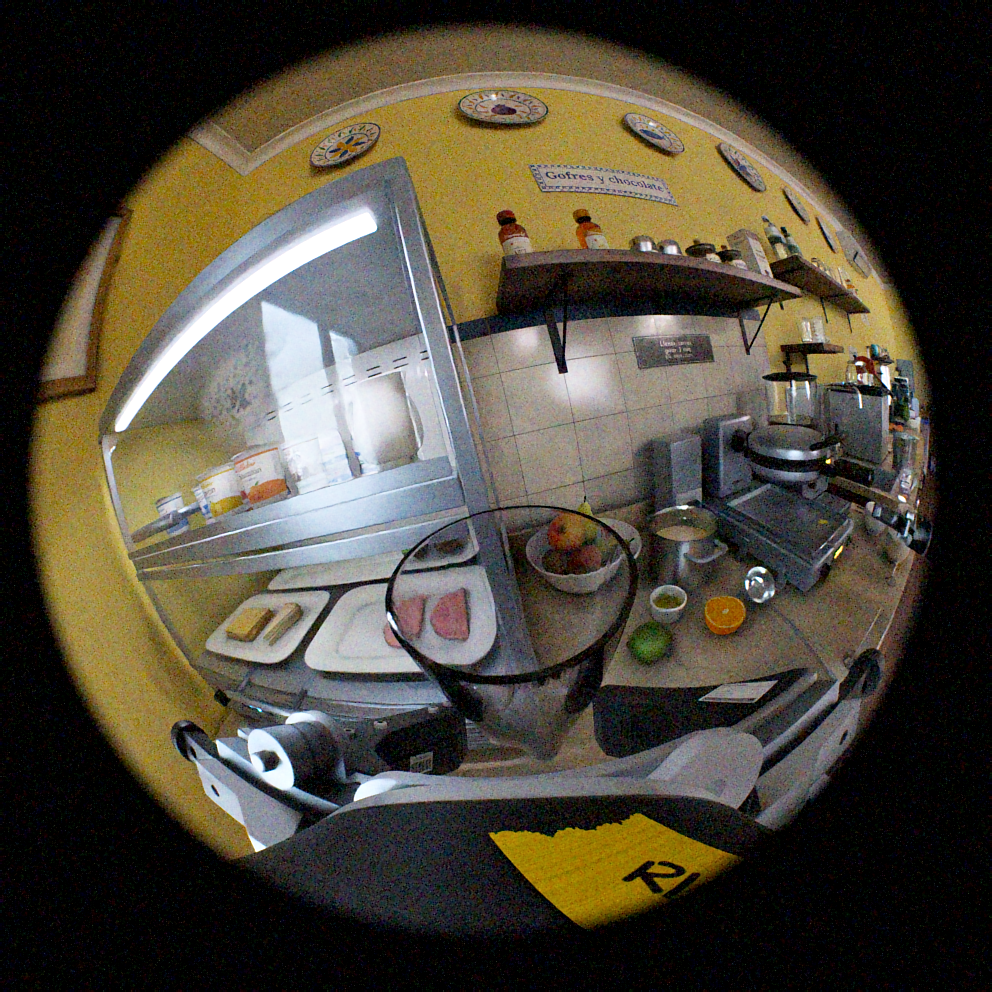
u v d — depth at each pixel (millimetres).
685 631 350
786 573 300
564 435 667
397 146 427
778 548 329
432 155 450
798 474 299
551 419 658
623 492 704
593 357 619
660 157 399
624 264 367
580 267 382
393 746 56
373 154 431
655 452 610
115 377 189
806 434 302
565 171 463
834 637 139
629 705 65
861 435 369
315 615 380
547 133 411
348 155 400
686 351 602
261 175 386
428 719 74
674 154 379
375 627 362
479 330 604
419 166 463
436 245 548
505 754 253
